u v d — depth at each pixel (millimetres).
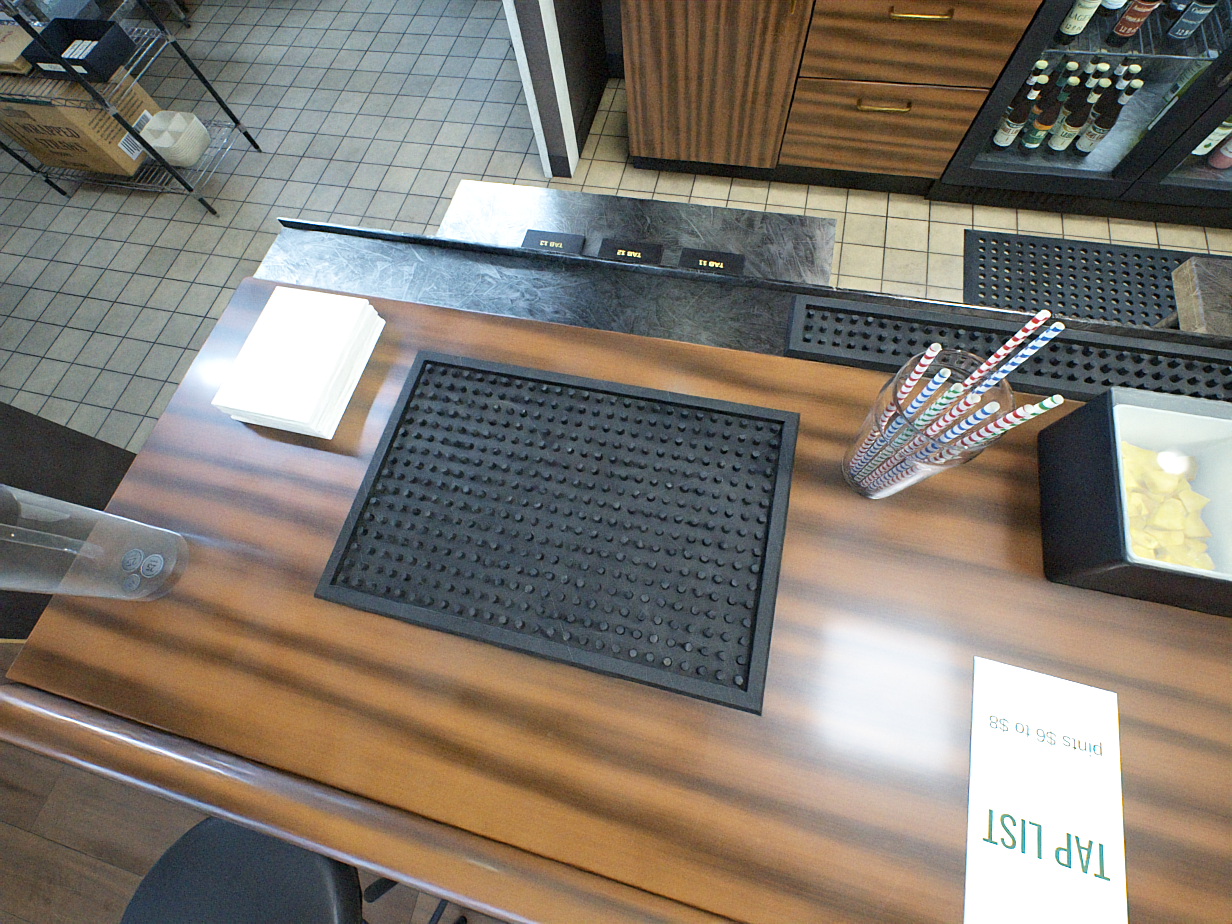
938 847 387
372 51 2603
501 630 463
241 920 672
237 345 621
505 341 588
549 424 543
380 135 2366
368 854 406
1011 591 446
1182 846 374
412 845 406
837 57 1553
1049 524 450
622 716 438
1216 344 519
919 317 553
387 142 2344
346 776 440
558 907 383
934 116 1640
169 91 2635
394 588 494
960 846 386
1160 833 378
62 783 1475
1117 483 388
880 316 563
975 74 1510
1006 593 446
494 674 459
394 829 412
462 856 401
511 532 495
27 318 2148
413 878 399
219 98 2167
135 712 475
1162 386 503
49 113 1964
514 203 1036
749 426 522
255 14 2820
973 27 1411
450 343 594
